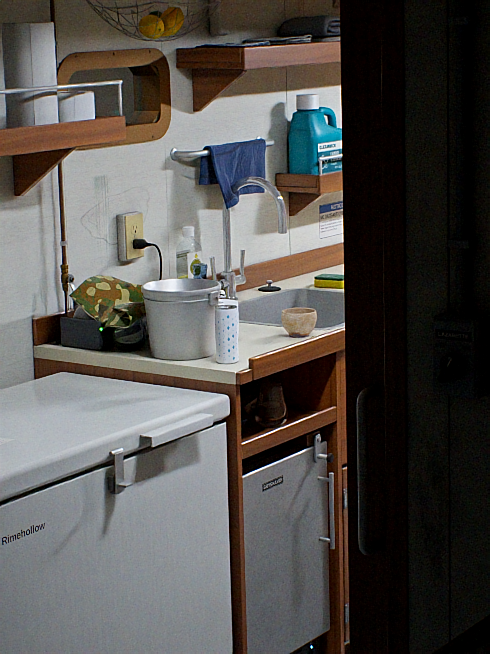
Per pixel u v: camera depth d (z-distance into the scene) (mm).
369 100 2365
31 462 3290
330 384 4197
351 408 2474
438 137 2263
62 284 4205
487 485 2313
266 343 4125
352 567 2523
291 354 3973
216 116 4724
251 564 3978
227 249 4706
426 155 2279
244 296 4794
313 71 5114
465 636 2024
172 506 3676
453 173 2260
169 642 3713
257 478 3966
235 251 4860
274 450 4117
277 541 4063
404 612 2426
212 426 3788
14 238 4085
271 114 4949
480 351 2253
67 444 3415
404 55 2272
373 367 2439
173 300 3912
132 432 3532
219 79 4559
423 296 2320
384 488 2465
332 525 4188
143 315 4028
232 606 3941
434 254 2299
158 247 4385
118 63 4339
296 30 4851
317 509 4202
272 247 5016
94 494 3450
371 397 2450
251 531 3965
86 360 4076
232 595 3935
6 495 3224
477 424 2305
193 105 4626
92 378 4015
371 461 2470
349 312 2447
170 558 3688
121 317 4029
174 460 3667
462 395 2270
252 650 4015
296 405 4270
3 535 3232
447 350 2271
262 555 4013
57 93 3871
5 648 3266
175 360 3957
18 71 3744
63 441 3439
